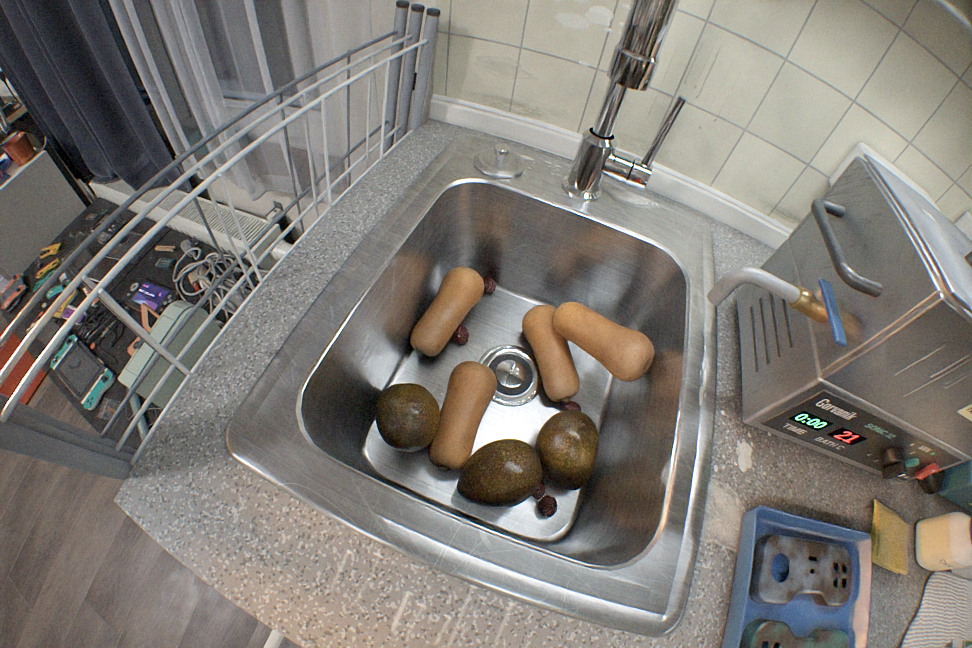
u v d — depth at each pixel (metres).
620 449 0.373
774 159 0.359
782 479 0.263
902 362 0.152
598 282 0.483
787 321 0.255
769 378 0.259
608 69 0.167
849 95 0.253
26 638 0.511
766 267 0.309
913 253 0.136
